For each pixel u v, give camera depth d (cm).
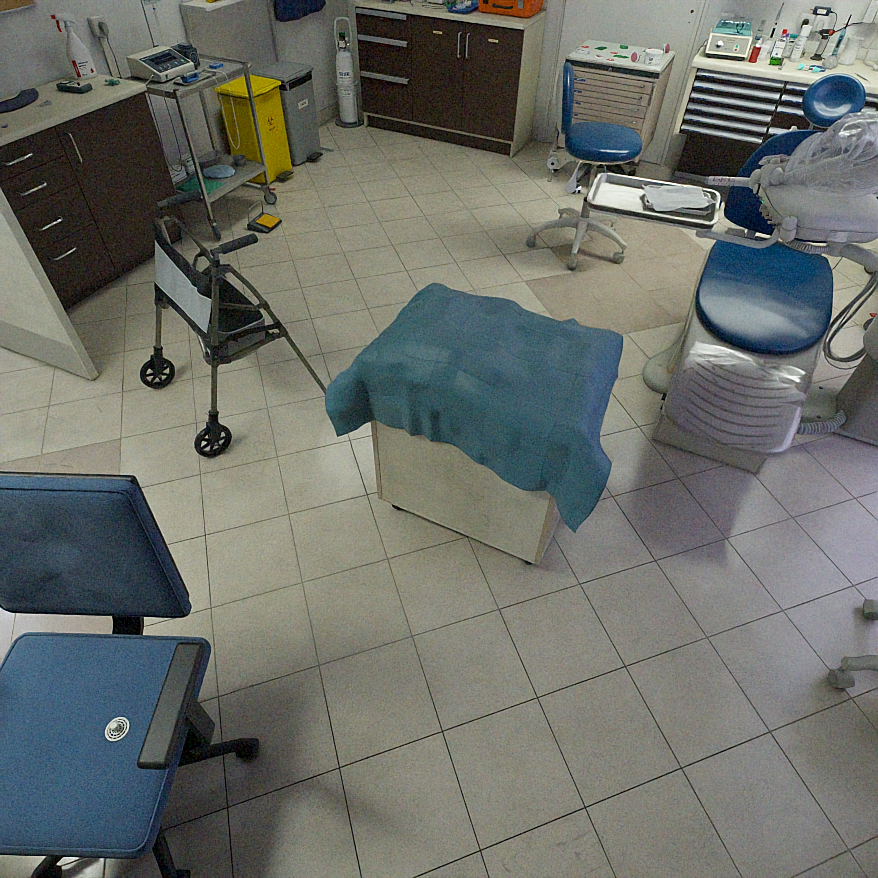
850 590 204.7
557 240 367.1
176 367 279.2
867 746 170.5
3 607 134.2
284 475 235.5
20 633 189.4
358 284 329.9
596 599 200.8
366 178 423.3
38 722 127.3
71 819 115.7
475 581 204.7
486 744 169.2
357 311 312.3
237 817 156.1
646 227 380.4
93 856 113.5
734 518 224.8
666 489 233.8
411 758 166.4
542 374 159.3
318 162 440.8
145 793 119.2
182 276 214.8
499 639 190.6
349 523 220.3
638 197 230.0
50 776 121.1
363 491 230.7
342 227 374.0
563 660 186.2
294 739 169.3
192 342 292.2
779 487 235.5
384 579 204.7
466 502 193.2
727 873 149.6
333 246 357.7
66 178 279.5
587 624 194.6
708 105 366.0
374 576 205.4
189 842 152.2
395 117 470.7
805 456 247.1
